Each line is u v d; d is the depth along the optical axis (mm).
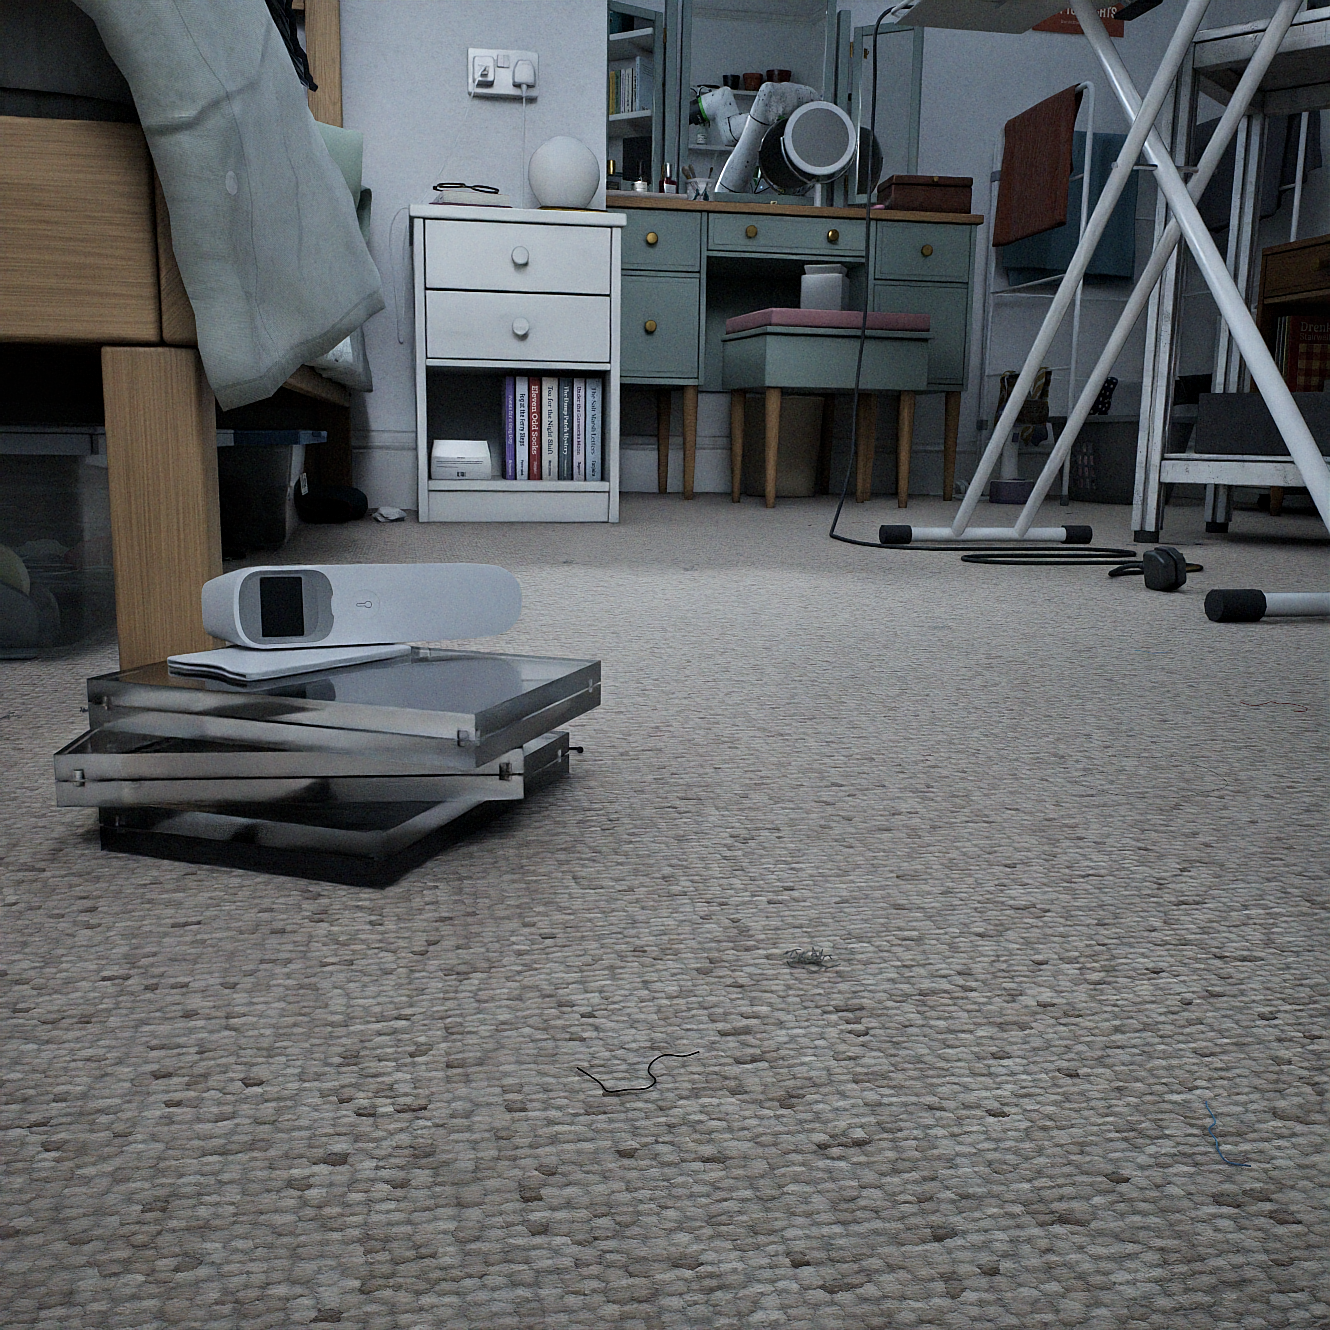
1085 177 3273
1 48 746
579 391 2490
